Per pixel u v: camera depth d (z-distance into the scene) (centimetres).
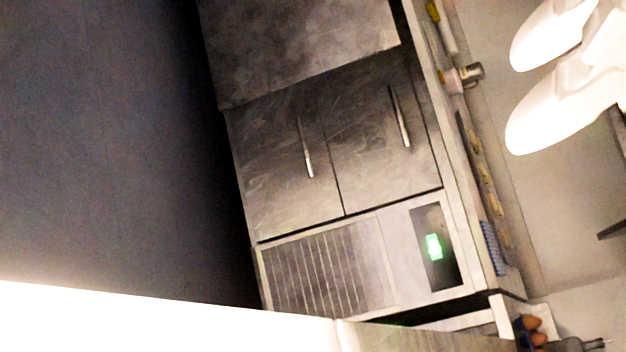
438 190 260.3
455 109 284.2
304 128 278.0
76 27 254.9
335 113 276.1
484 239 243.9
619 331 286.0
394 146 264.8
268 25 294.6
